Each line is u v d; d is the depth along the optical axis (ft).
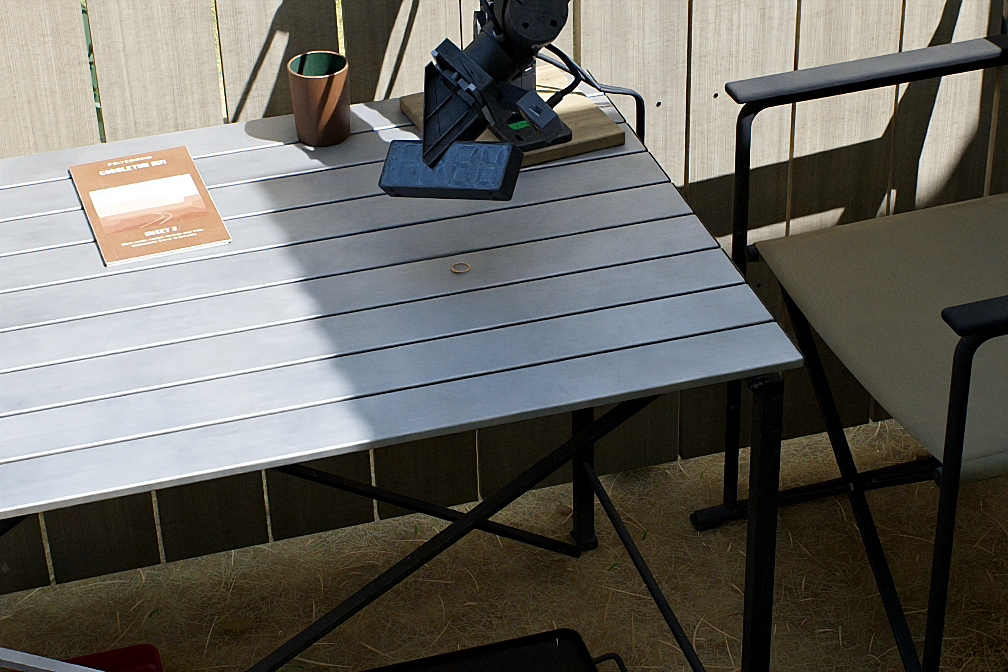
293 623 9.353
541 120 7.161
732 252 9.100
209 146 8.134
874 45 9.198
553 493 10.072
